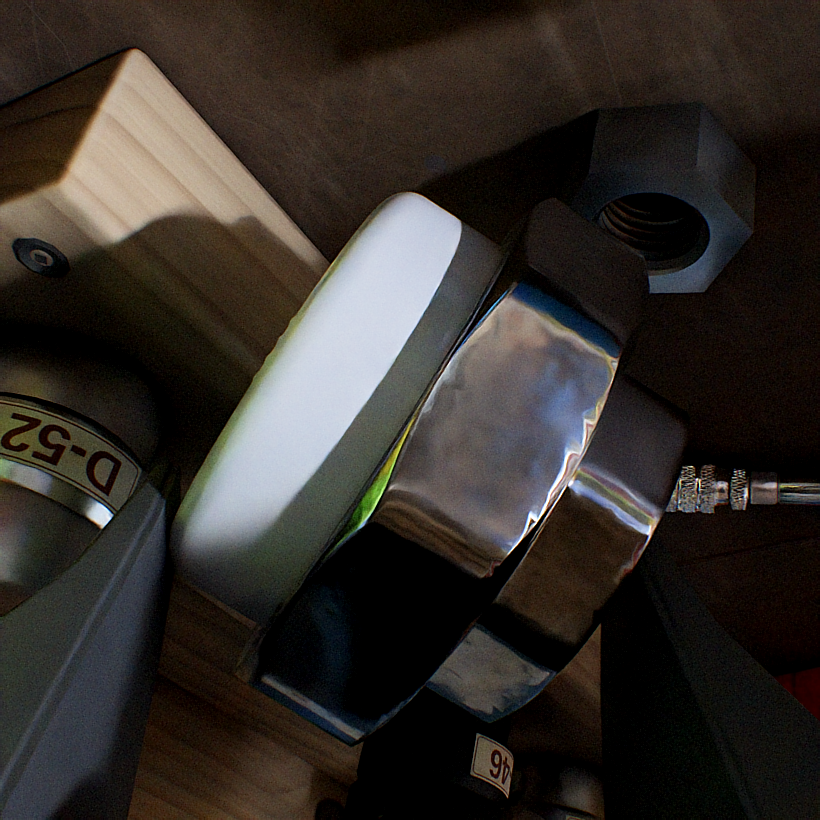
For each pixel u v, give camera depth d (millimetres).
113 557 128
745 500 265
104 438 207
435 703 310
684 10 173
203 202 206
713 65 180
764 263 215
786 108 184
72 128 190
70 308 207
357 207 224
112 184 187
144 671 141
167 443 242
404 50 190
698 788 115
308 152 214
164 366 217
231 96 206
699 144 181
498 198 214
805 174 195
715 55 179
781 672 368
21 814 99
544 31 181
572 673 306
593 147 187
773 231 208
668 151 182
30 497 194
